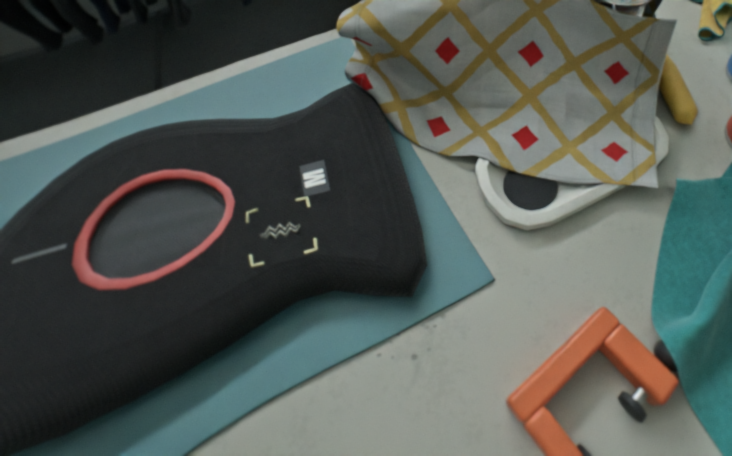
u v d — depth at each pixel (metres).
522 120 0.381
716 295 0.257
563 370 0.232
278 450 0.213
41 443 0.208
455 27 0.378
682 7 0.535
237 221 0.287
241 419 0.222
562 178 0.348
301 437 0.218
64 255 0.257
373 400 0.233
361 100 0.379
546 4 0.384
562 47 0.394
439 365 0.251
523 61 0.401
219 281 0.254
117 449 0.212
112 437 0.215
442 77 0.383
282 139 0.342
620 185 0.339
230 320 0.241
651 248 0.310
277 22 1.838
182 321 0.234
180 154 0.323
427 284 0.289
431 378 0.244
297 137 0.344
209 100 0.401
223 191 0.303
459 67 0.387
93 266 0.259
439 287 0.287
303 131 0.349
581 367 0.249
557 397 0.237
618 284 0.291
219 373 0.236
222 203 0.305
